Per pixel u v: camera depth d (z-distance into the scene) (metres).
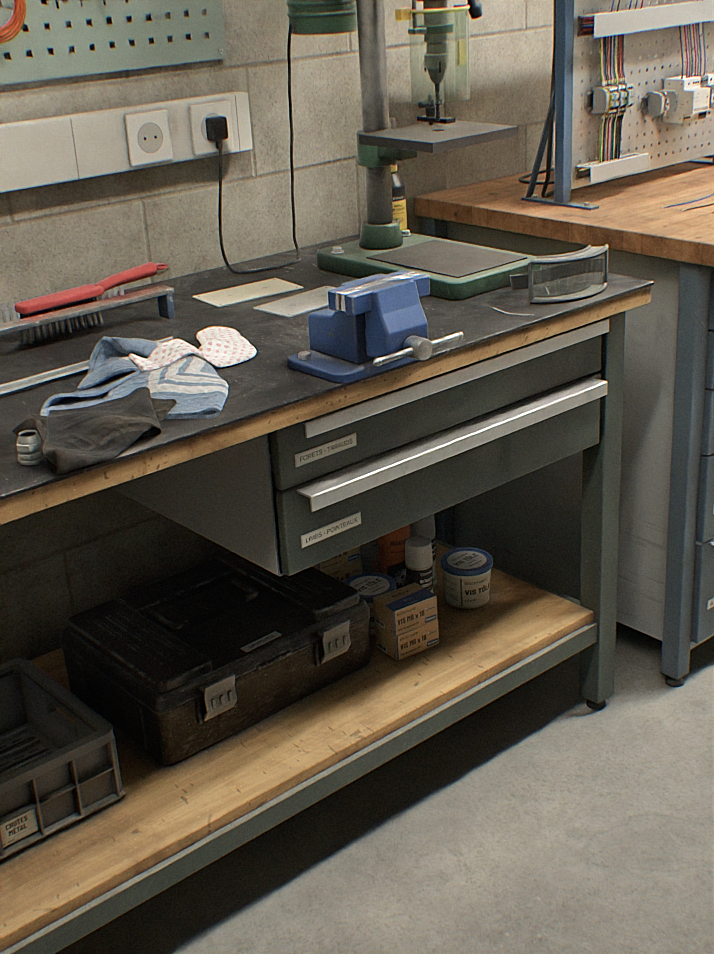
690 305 2.233
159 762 2.017
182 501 1.998
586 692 2.470
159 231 2.294
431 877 2.065
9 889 1.764
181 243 2.331
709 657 2.633
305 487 1.805
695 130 2.712
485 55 2.707
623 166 2.524
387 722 2.086
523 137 2.849
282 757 2.012
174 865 1.836
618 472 2.296
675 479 2.373
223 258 2.321
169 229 2.307
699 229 2.255
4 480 1.478
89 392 1.725
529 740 2.397
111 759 1.894
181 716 1.980
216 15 2.240
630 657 2.648
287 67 2.383
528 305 2.046
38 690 2.035
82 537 2.359
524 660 2.281
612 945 1.910
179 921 2.003
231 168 2.360
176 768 2.000
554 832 2.152
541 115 2.868
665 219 2.344
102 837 1.855
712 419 2.329
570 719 2.453
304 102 2.429
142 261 2.287
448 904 2.006
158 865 1.825
